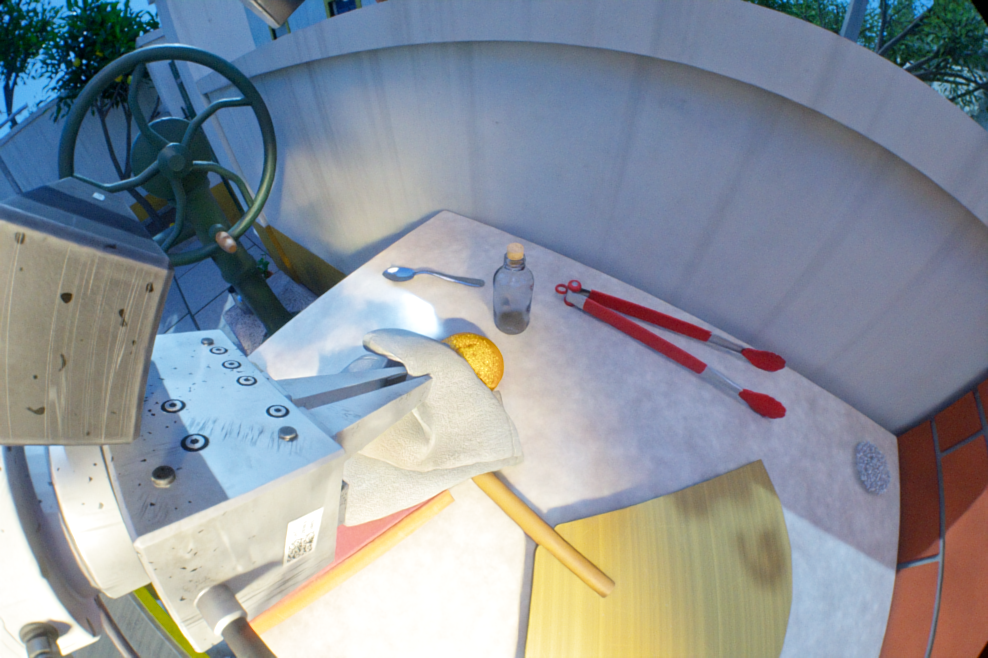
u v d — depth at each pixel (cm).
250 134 82.6
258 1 6.0
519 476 23.9
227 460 6.7
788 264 24.3
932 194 10.7
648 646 14.7
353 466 20.3
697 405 26.9
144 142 41.1
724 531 19.0
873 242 16.9
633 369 29.8
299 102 55.3
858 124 12.1
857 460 20.2
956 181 7.9
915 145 9.4
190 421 7.2
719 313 33.3
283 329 34.4
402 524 19.7
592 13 19.1
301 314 35.8
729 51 15.4
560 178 35.6
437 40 28.5
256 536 6.5
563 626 16.2
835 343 24.5
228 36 76.6
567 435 25.9
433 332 33.4
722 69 16.6
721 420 25.7
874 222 16.1
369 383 18.3
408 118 42.6
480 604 18.1
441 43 30.7
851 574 14.4
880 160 13.1
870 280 18.7
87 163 153.0
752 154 20.8
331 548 10.0
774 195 21.6
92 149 151.5
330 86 46.6
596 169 32.0
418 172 49.9
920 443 17.2
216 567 5.4
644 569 18.1
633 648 14.8
